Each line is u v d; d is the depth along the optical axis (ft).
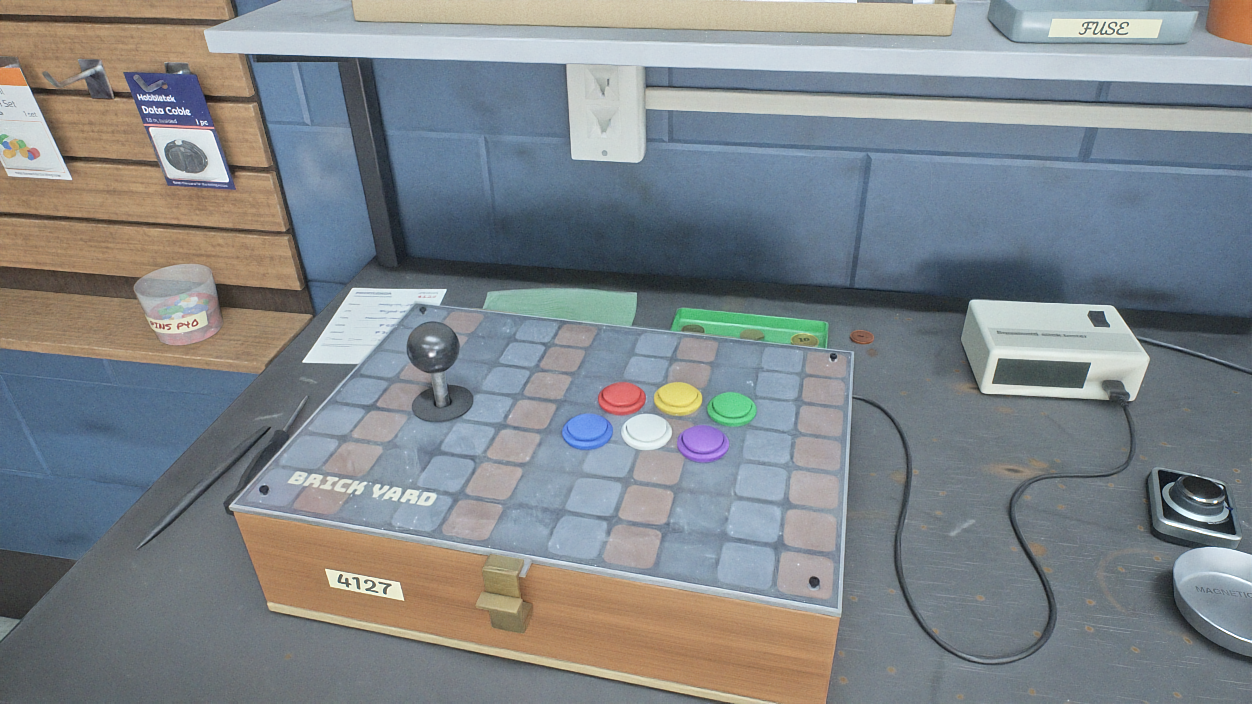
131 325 3.467
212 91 3.006
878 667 1.715
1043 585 1.884
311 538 1.667
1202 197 2.653
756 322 2.789
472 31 2.172
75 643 1.797
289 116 3.083
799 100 2.663
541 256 3.205
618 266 3.167
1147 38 1.933
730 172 2.890
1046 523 2.042
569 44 2.082
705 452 1.754
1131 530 2.018
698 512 1.637
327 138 3.104
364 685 1.700
